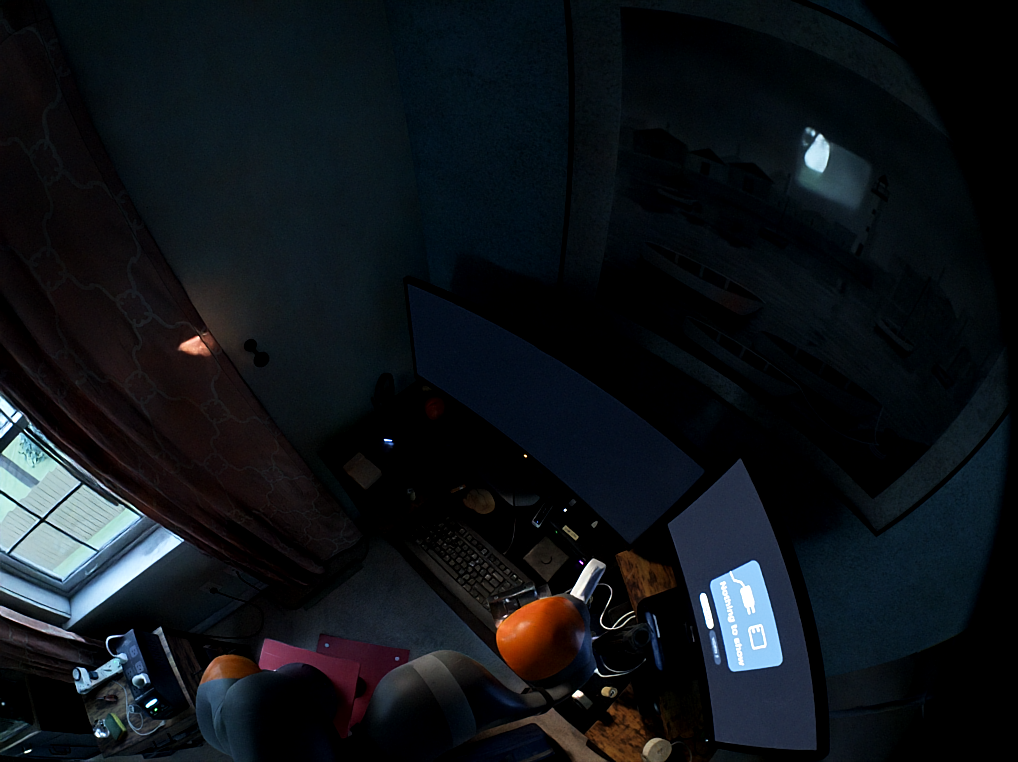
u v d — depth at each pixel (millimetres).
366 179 864
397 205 975
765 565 330
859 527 294
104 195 420
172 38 371
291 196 768
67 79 253
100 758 899
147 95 423
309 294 967
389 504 1069
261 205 735
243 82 526
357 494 1109
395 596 1541
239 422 897
